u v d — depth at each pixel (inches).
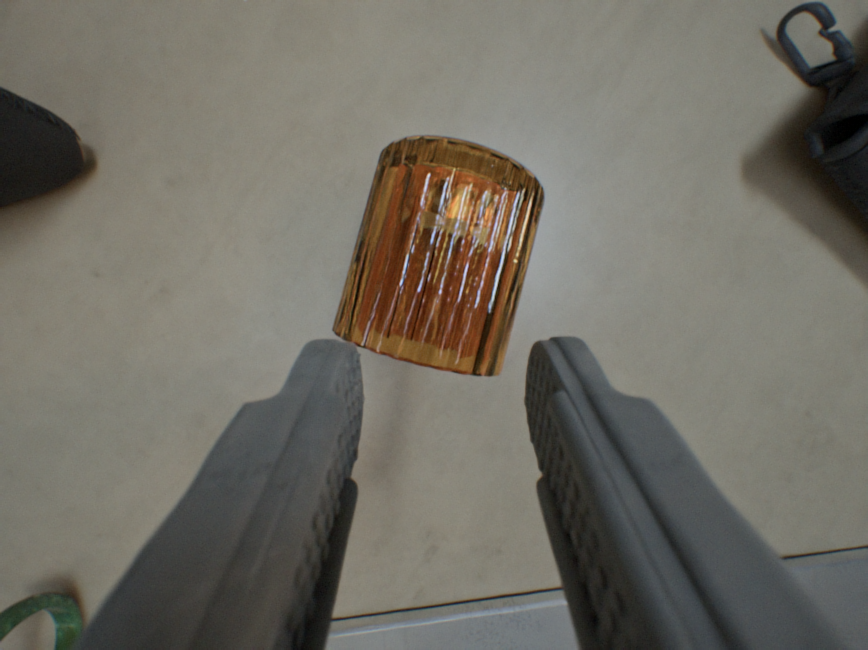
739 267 8.88
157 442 8.28
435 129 8.20
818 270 9.01
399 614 8.74
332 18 7.91
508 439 8.80
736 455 9.21
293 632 1.99
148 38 7.70
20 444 8.09
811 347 9.14
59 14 7.57
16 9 7.51
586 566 2.34
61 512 8.25
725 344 8.99
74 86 7.68
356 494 3.03
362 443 8.58
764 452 9.25
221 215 8.04
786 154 8.76
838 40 7.77
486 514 8.89
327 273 8.26
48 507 8.22
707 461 9.17
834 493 9.45
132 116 7.79
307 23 7.88
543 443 3.27
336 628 8.52
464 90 8.18
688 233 8.74
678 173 8.62
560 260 8.58
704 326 8.92
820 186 8.87
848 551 9.45
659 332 8.86
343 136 8.09
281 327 8.28
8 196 6.91
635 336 8.83
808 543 9.50
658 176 8.60
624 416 2.37
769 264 8.92
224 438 2.25
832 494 9.45
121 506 8.32
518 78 8.24
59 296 7.94
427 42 8.07
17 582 8.29
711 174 8.68
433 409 8.63
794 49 8.33
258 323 8.24
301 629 2.03
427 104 8.15
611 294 8.72
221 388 8.29
